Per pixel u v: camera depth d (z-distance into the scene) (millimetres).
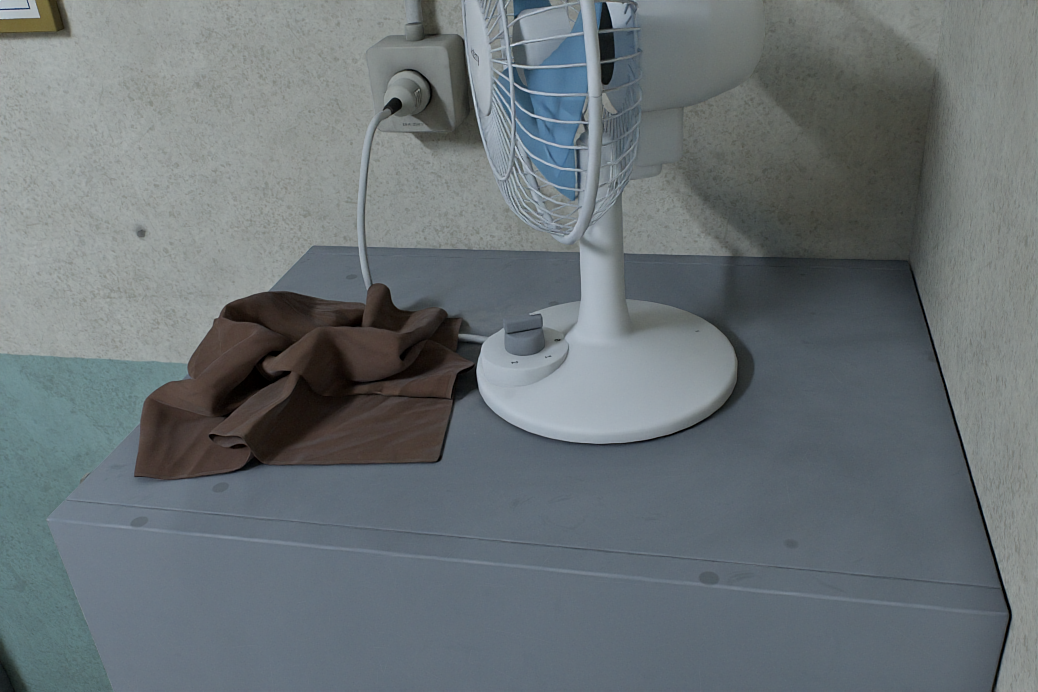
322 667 691
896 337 810
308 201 1060
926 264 853
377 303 851
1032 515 516
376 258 1029
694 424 721
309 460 712
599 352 751
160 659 728
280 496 681
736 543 606
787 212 950
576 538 620
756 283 915
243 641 696
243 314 820
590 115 552
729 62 647
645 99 652
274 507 670
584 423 705
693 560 595
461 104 940
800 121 904
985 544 589
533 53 637
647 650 613
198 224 1106
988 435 614
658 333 778
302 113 1010
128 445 751
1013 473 555
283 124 1021
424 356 809
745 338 827
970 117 707
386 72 916
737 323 851
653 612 596
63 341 1239
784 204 946
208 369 745
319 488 686
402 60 906
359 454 715
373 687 690
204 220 1102
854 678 587
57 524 677
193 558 664
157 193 1098
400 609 644
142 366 1230
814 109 896
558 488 666
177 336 1194
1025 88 567
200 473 709
